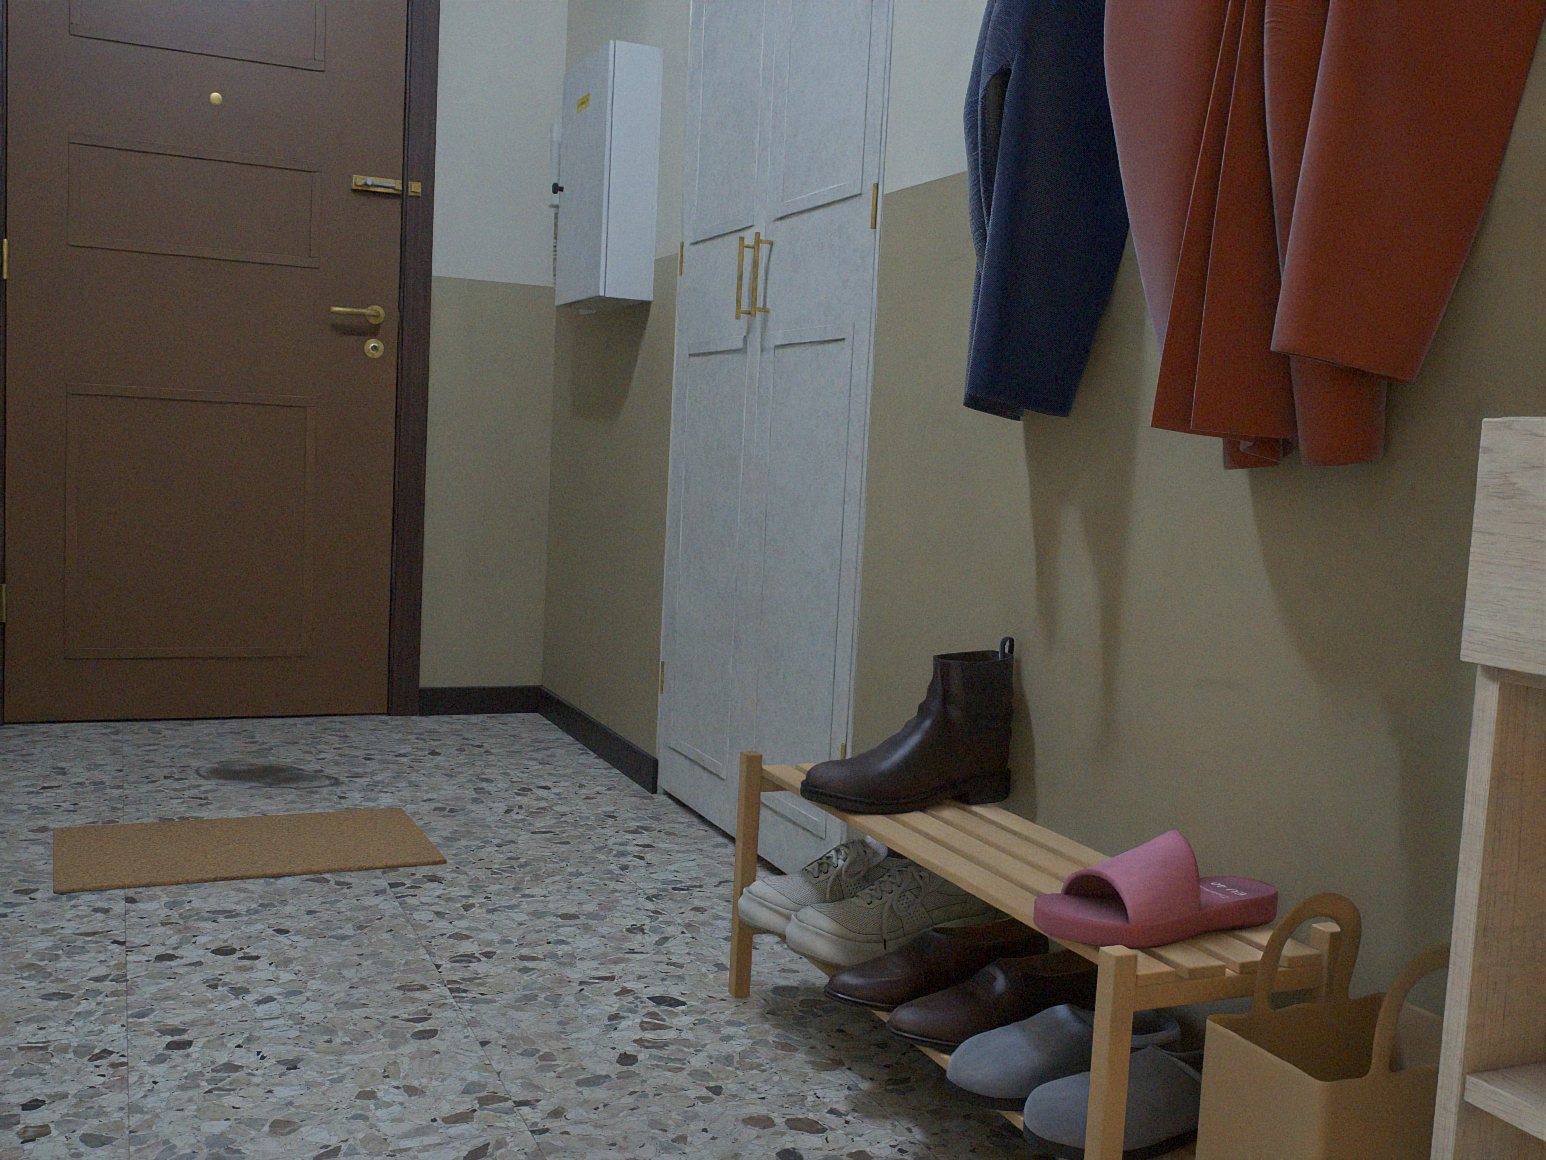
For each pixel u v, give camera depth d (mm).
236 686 3739
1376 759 1376
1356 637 1400
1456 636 1296
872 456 2300
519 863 2625
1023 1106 1455
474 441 3917
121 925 2201
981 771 1879
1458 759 1292
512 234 3901
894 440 2235
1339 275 1263
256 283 3660
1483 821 963
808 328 2509
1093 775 1773
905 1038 1592
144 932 2176
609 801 3106
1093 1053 1293
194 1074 1716
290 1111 1636
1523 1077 978
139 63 3506
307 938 2187
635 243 3225
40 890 2341
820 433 2471
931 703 1861
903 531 2207
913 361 2185
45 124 3440
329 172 3702
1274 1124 1168
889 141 2260
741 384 2775
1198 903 1387
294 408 3726
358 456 3801
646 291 3246
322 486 3773
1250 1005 1525
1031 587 1897
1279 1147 1164
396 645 3876
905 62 2217
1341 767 1415
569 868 2610
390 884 2466
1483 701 964
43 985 1957
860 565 2336
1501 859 972
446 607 3933
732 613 2803
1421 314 1270
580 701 3723
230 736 3547
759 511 2701
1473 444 1282
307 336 3721
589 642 3658
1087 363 1793
